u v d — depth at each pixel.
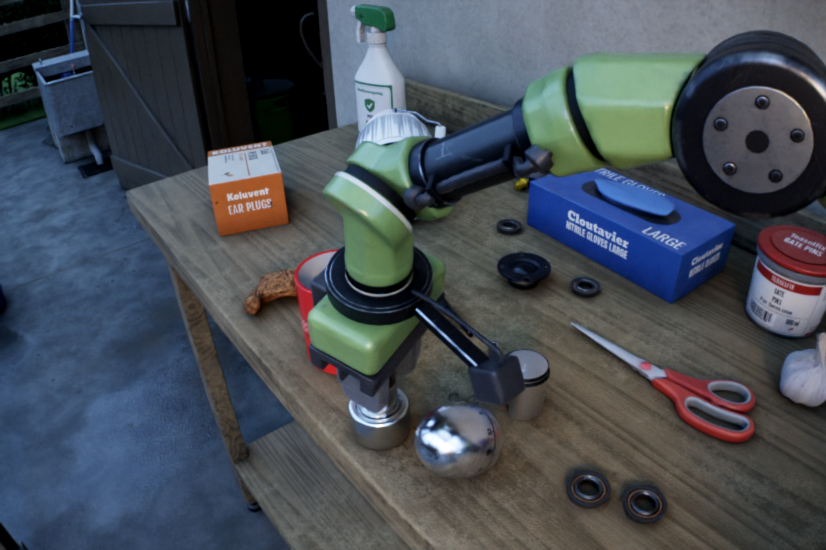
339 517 1.174
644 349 0.571
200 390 1.804
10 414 1.695
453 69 1.123
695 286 0.653
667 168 0.782
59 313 2.188
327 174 0.987
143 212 0.898
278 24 4.953
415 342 0.421
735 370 0.533
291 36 5.077
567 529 0.403
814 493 0.400
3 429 1.635
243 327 0.632
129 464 1.538
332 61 1.468
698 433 0.470
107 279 2.399
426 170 0.296
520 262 0.683
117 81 2.764
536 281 0.652
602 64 0.227
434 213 0.309
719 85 0.189
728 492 0.414
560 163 0.250
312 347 0.395
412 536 0.423
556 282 0.682
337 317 0.370
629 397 0.515
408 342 0.407
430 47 1.153
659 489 0.425
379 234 0.327
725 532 0.384
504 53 1.003
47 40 4.953
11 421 1.667
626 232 0.659
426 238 0.785
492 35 1.009
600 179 0.745
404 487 0.446
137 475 1.504
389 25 0.980
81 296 2.291
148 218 0.878
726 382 0.506
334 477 1.266
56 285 2.372
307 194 0.921
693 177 0.210
